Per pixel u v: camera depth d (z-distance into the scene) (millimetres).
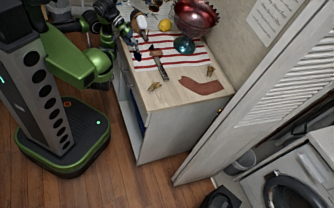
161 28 1413
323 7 545
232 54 1279
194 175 1633
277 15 984
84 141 1545
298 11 906
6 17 690
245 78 1219
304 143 1353
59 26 1218
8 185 1552
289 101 928
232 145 1242
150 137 1402
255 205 1771
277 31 994
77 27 1274
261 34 1072
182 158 1915
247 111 881
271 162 1525
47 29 942
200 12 1322
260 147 2166
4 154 1648
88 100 2026
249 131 1108
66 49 909
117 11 1077
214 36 1402
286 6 943
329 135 1211
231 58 1293
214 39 1407
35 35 782
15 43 744
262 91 766
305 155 1275
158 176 1784
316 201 1255
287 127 1987
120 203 1621
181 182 1704
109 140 1781
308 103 992
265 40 1057
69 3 2272
